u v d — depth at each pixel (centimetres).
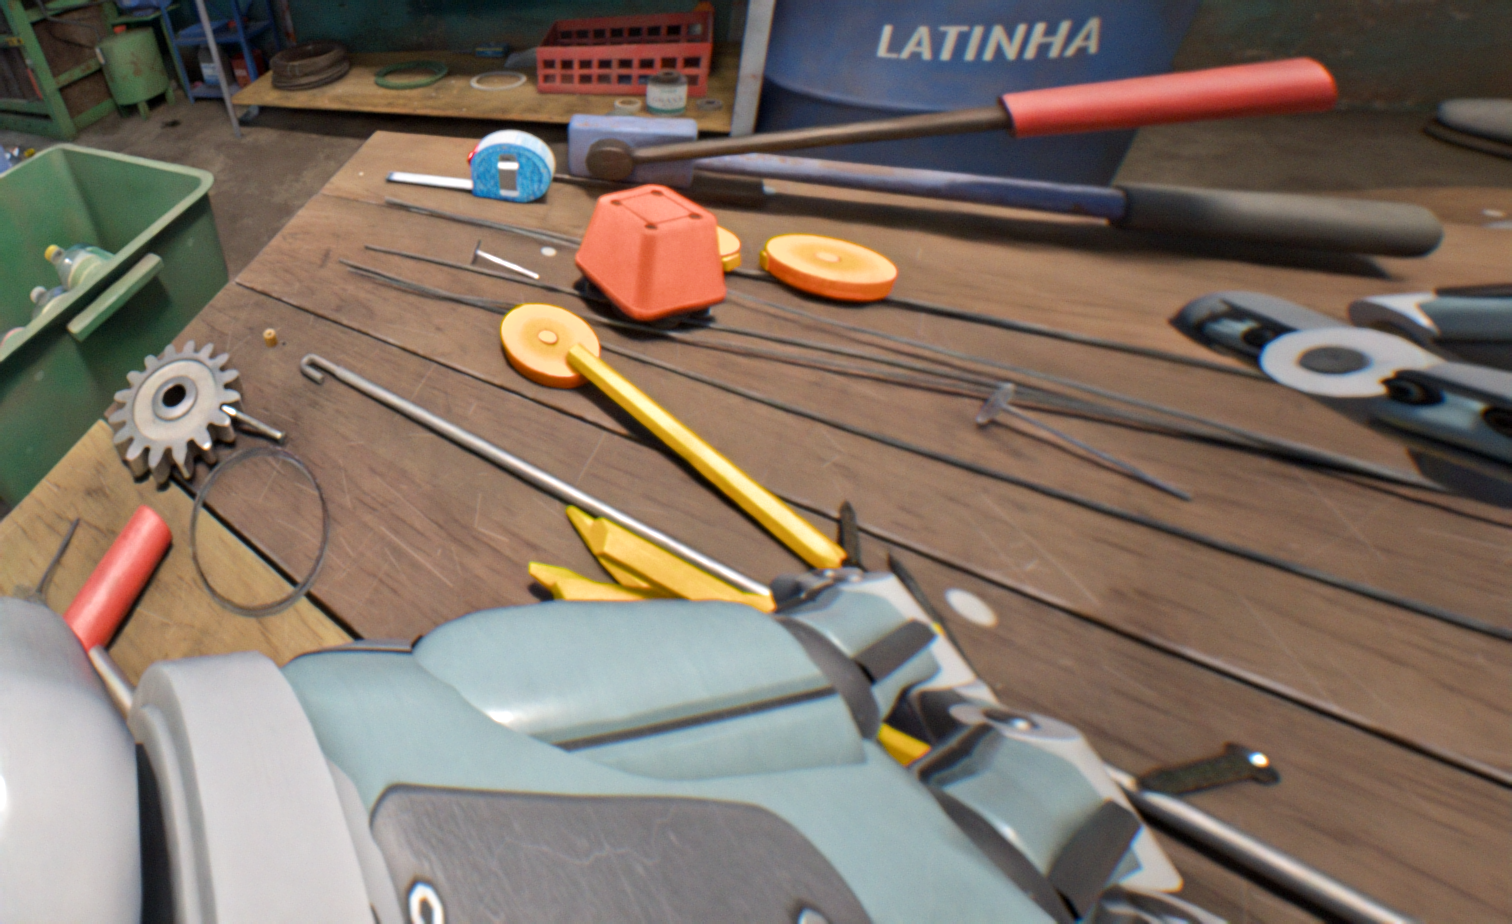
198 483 29.0
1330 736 14.1
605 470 24.3
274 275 43.6
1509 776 13.1
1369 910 11.7
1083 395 22.1
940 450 21.7
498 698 5.1
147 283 72.1
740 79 122.1
